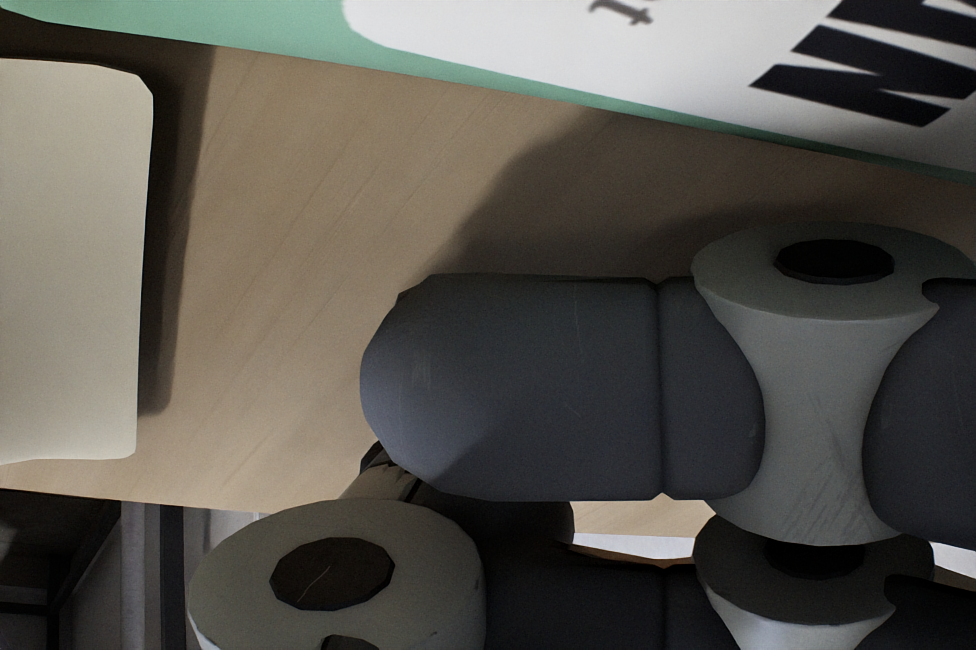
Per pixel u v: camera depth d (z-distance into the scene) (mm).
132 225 81
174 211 88
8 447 103
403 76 77
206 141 81
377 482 106
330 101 79
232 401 122
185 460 136
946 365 66
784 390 72
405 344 78
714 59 58
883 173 95
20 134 67
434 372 76
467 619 85
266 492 149
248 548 94
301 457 139
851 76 60
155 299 100
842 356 69
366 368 82
